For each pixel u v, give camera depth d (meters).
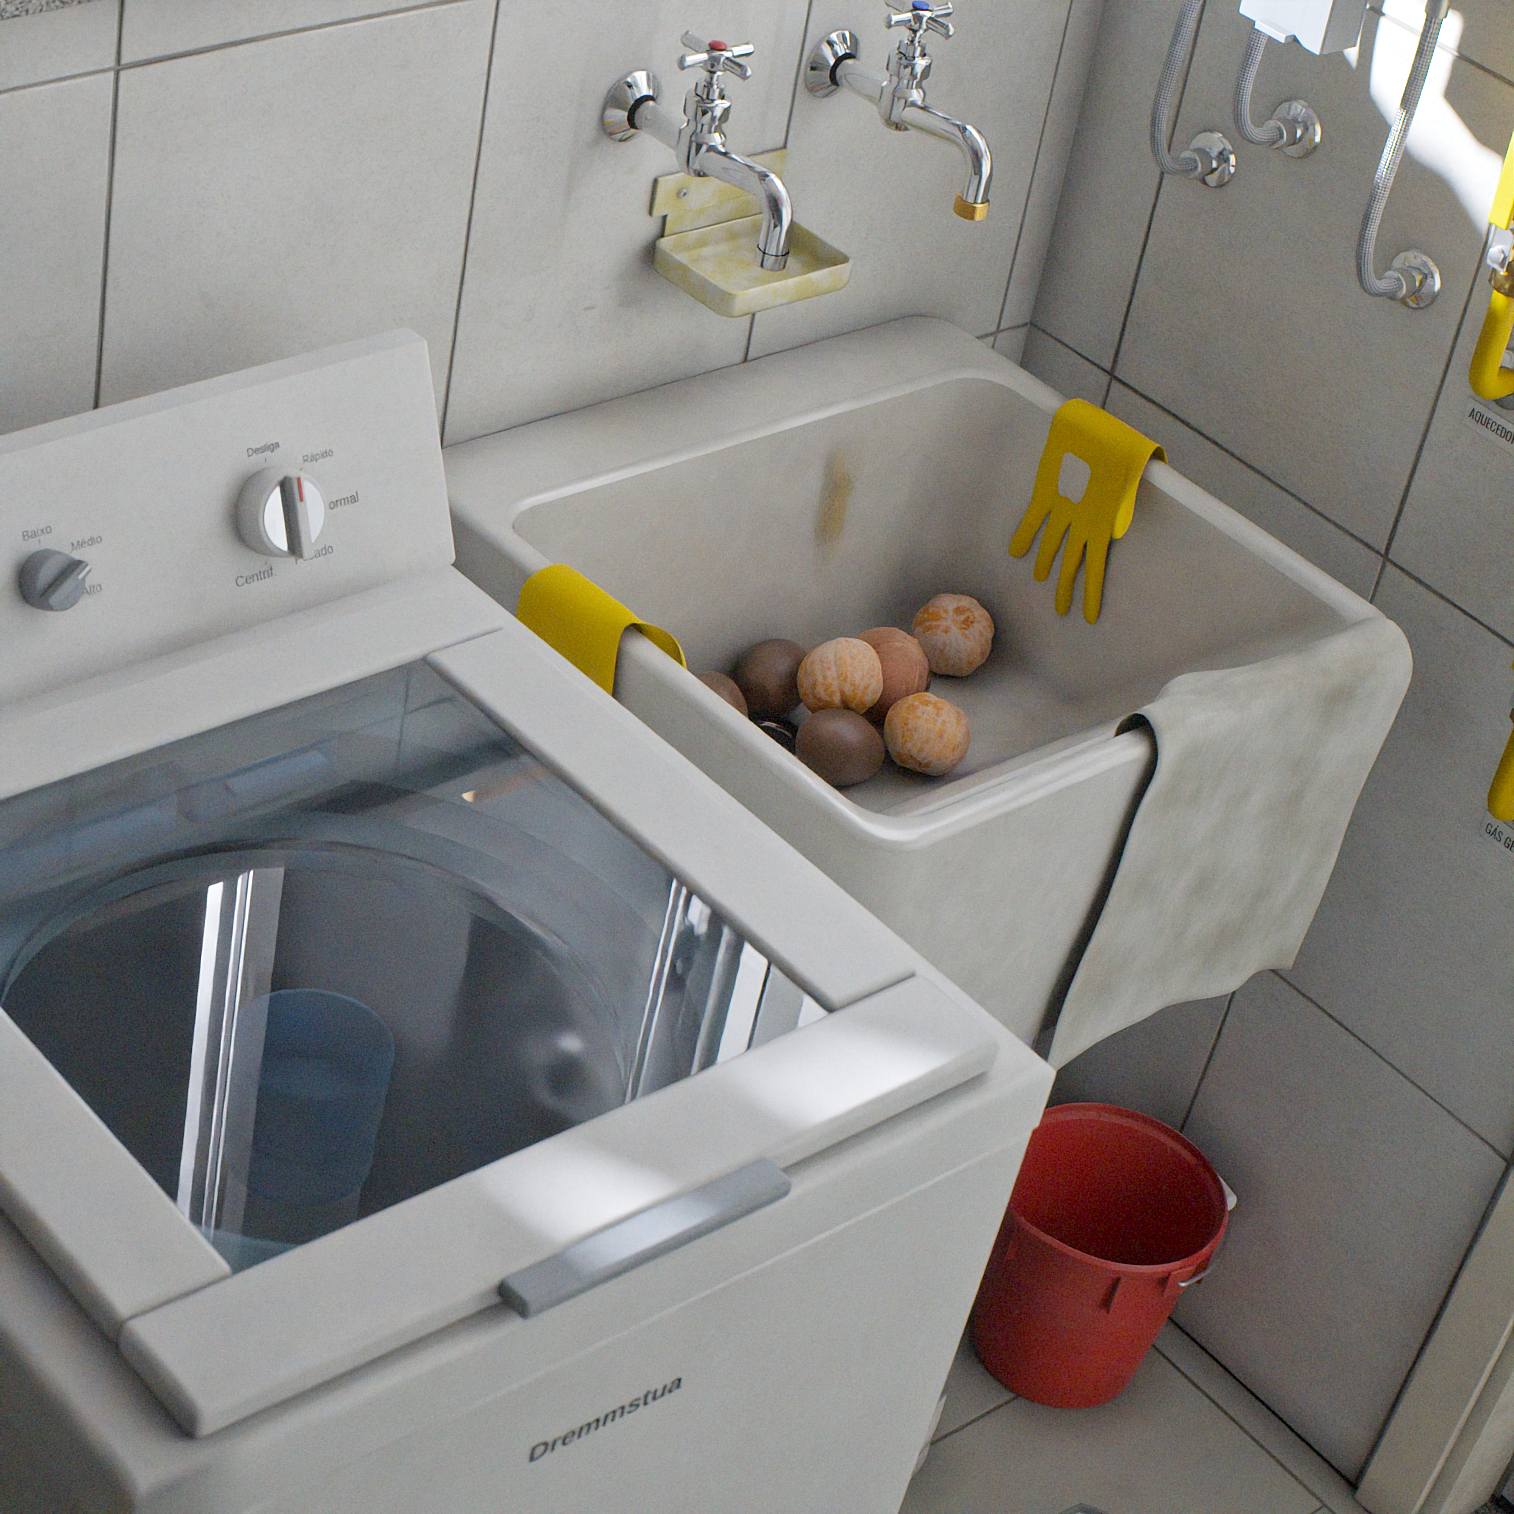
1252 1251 2.676
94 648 1.942
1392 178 2.107
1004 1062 1.711
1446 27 2.098
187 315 2.051
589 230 2.211
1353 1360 2.603
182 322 2.053
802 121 2.265
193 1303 1.511
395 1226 1.558
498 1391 1.578
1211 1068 2.656
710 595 2.388
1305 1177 2.593
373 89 2.021
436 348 2.197
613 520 2.275
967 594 2.508
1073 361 2.538
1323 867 2.249
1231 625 2.274
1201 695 2.066
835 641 2.366
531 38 2.069
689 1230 1.569
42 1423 1.516
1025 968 2.106
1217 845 2.150
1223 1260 2.712
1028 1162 2.721
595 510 2.258
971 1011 1.743
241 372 1.970
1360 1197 2.542
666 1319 1.630
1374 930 2.442
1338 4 2.019
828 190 2.326
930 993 1.716
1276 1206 2.634
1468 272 2.157
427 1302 1.519
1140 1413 2.705
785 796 1.979
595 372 2.304
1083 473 2.360
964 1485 2.634
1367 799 2.407
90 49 1.878
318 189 2.047
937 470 2.458
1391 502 2.291
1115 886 2.088
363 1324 1.506
